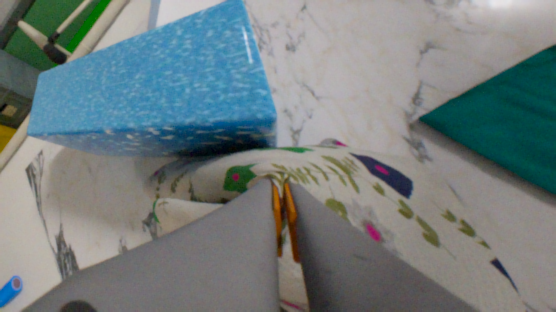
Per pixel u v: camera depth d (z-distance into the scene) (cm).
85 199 32.4
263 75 10.4
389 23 15.8
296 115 18.3
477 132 11.2
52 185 39.0
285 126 18.6
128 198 27.5
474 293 6.2
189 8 28.4
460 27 13.2
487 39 12.3
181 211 10.5
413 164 10.3
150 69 15.6
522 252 9.4
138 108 15.1
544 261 9.0
